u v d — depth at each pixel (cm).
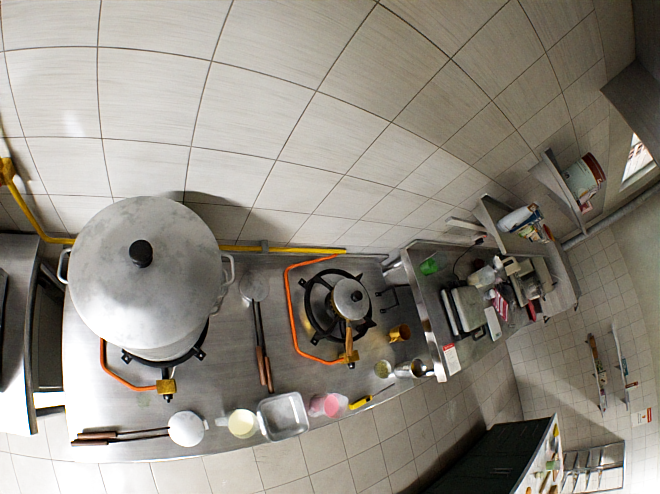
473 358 120.1
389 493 135.4
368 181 74.0
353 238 108.6
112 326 30.3
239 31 29.0
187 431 59.8
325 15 29.7
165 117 38.5
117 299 31.7
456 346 116.7
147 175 49.4
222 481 97.7
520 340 291.1
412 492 142.6
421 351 189.6
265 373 84.2
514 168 82.0
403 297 206.4
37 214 42.5
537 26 29.9
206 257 44.3
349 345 90.1
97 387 51.5
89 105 28.8
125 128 36.7
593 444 160.2
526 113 55.1
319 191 73.4
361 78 42.3
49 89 21.6
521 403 270.2
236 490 98.1
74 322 55.3
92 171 41.4
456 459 176.9
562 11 24.8
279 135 51.4
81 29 17.2
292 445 128.0
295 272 110.6
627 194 164.1
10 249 39.5
